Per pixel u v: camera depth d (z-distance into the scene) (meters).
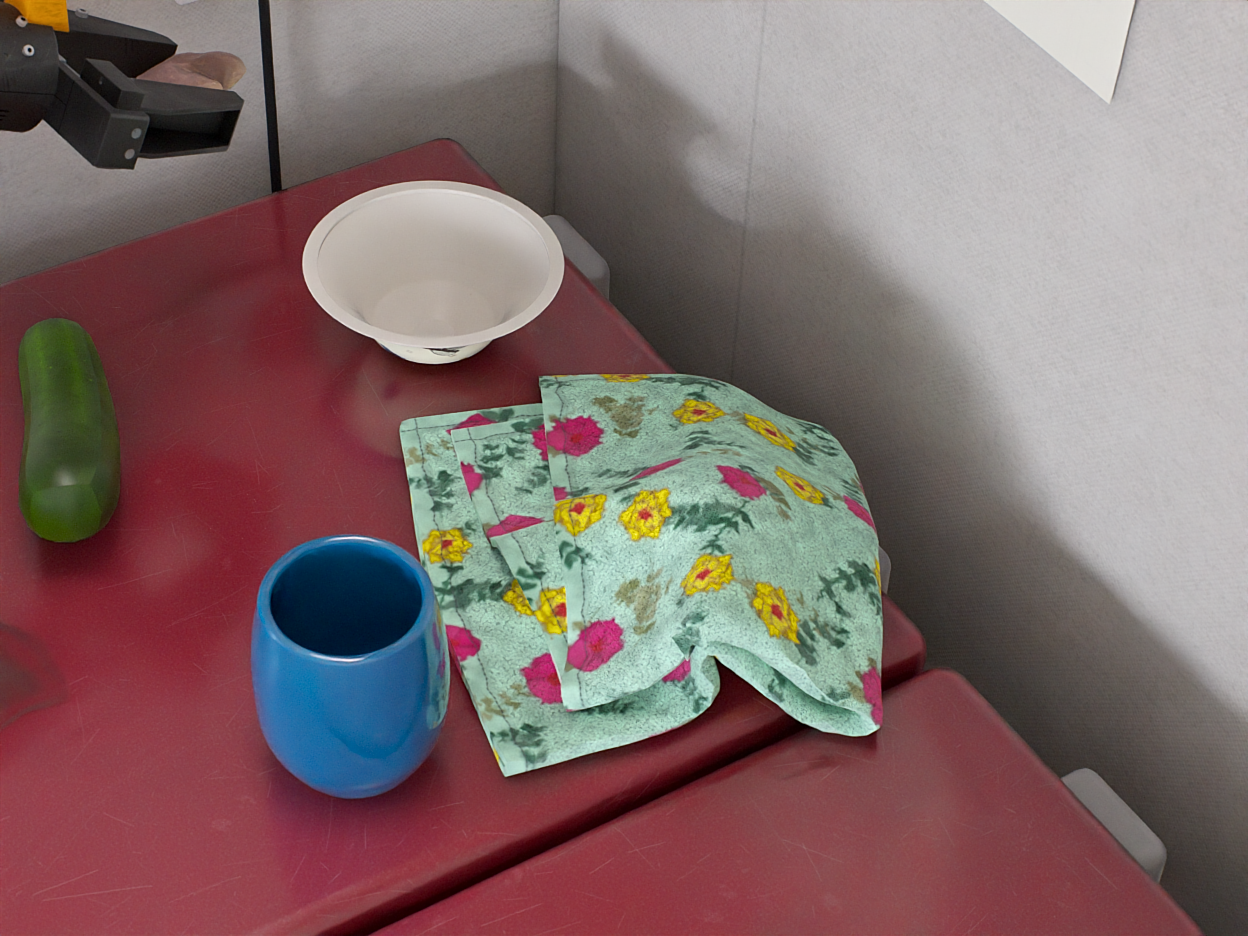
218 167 1.357
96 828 0.997
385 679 0.952
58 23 1.065
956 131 1.115
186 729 1.037
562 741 1.022
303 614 1.016
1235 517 1.036
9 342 1.215
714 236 1.355
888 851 1.001
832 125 1.206
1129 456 1.088
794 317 1.309
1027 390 1.140
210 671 1.061
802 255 1.278
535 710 1.040
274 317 1.236
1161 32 0.966
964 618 1.266
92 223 1.333
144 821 1.001
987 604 1.241
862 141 1.187
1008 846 1.005
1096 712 1.187
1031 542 1.184
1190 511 1.063
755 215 1.306
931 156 1.140
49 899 0.971
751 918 0.975
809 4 1.185
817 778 1.028
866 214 1.208
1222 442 1.026
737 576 1.023
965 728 1.051
